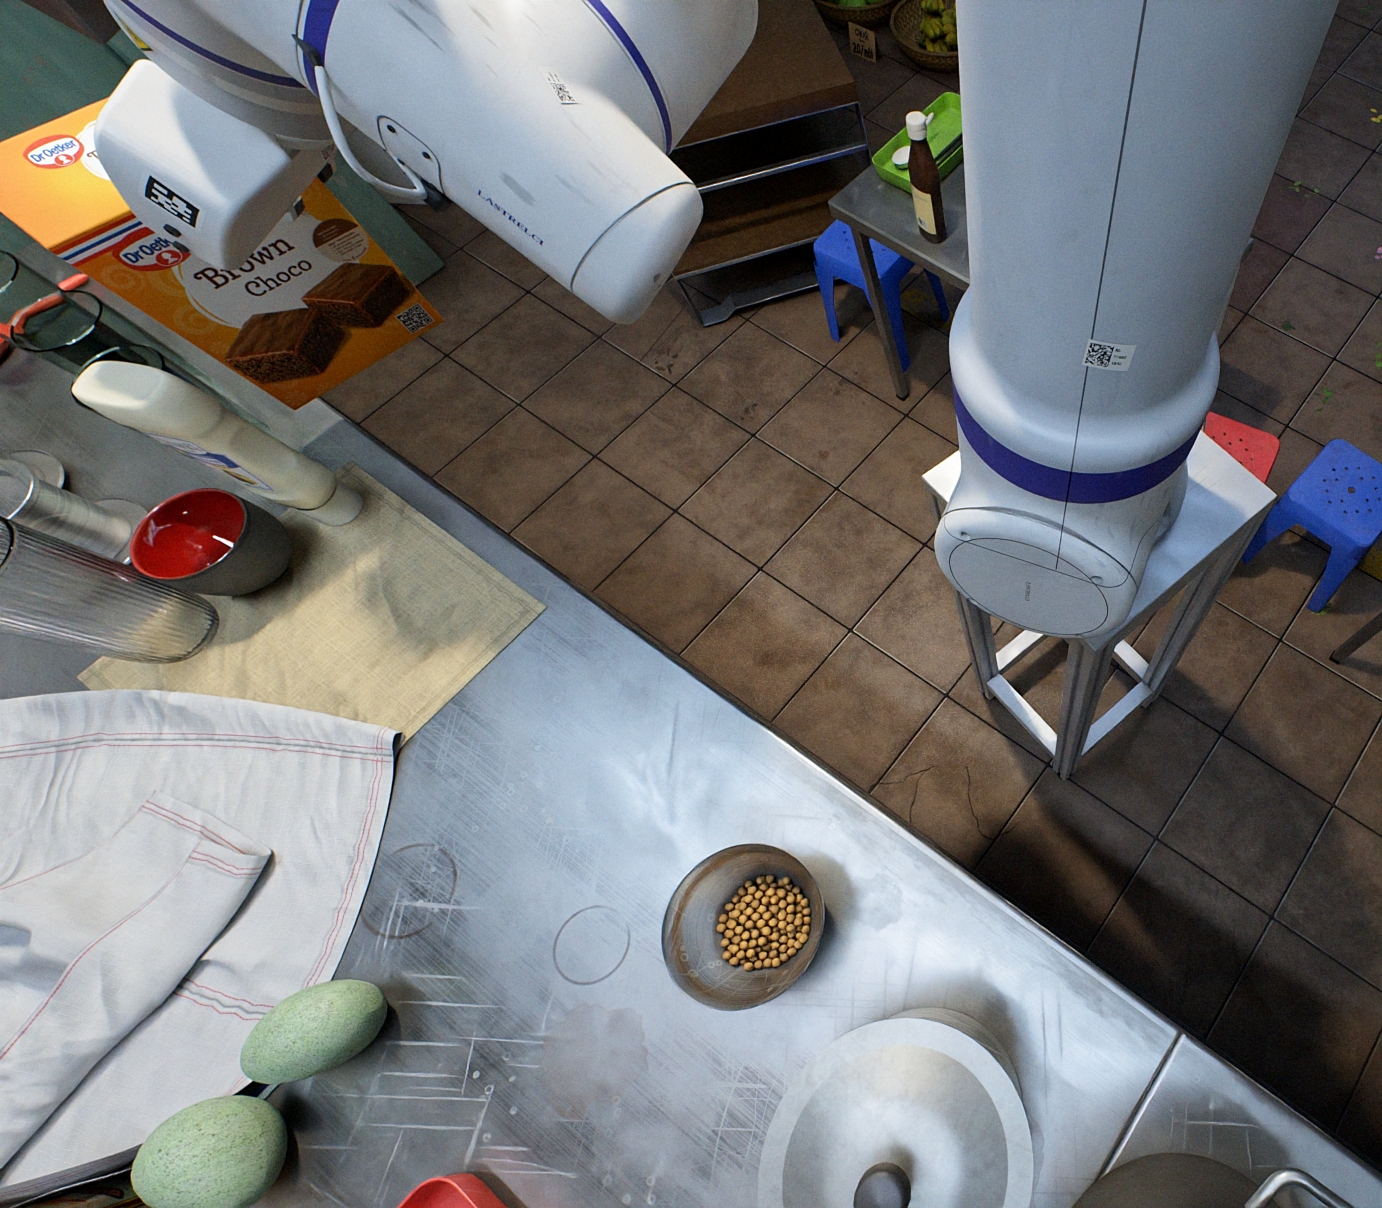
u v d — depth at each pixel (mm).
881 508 1586
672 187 345
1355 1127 1193
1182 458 359
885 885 485
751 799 502
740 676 1443
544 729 516
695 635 1471
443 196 330
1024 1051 452
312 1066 403
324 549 561
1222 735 1426
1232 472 717
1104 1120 440
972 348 320
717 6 350
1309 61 196
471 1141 429
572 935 469
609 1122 433
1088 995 464
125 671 523
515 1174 423
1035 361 285
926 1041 365
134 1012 433
